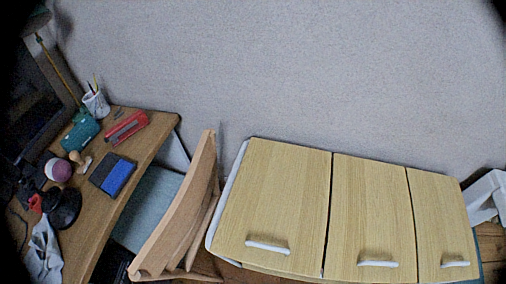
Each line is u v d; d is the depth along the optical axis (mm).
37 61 391
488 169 407
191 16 341
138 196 684
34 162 435
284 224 378
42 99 375
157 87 531
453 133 374
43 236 266
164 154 765
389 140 468
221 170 835
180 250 412
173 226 314
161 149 737
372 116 428
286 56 375
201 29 362
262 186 436
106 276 522
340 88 399
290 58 376
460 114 329
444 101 325
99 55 466
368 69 343
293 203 408
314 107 459
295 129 534
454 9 188
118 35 399
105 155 455
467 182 487
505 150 329
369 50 313
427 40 252
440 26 222
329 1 267
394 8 237
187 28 365
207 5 317
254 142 520
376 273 299
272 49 370
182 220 341
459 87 286
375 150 512
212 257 936
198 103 547
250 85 456
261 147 509
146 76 504
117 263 565
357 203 403
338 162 477
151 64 464
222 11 324
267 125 550
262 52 381
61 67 504
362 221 374
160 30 376
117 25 373
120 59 467
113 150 479
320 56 355
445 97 318
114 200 379
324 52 346
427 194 403
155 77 500
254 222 381
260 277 873
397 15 244
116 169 420
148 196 687
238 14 324
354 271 307
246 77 440
